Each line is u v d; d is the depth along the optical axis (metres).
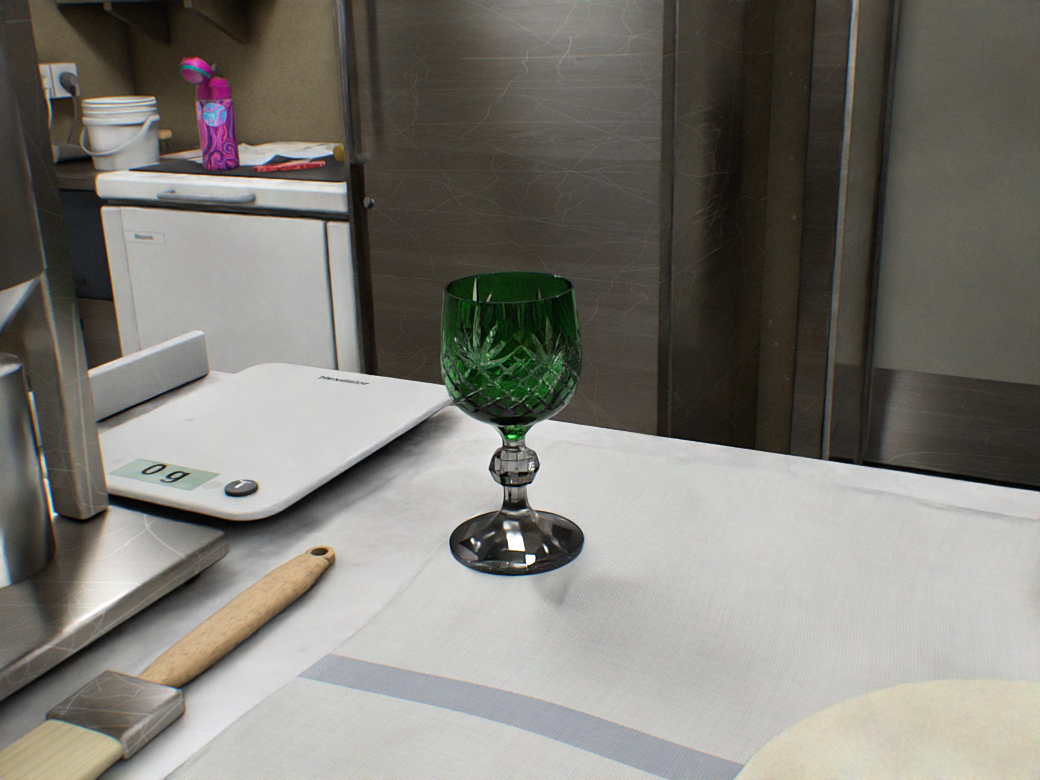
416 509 0.612
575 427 0.724
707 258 1.983
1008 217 2.581
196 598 0.525
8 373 0.486
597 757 0.405
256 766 0.405
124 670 0.469
